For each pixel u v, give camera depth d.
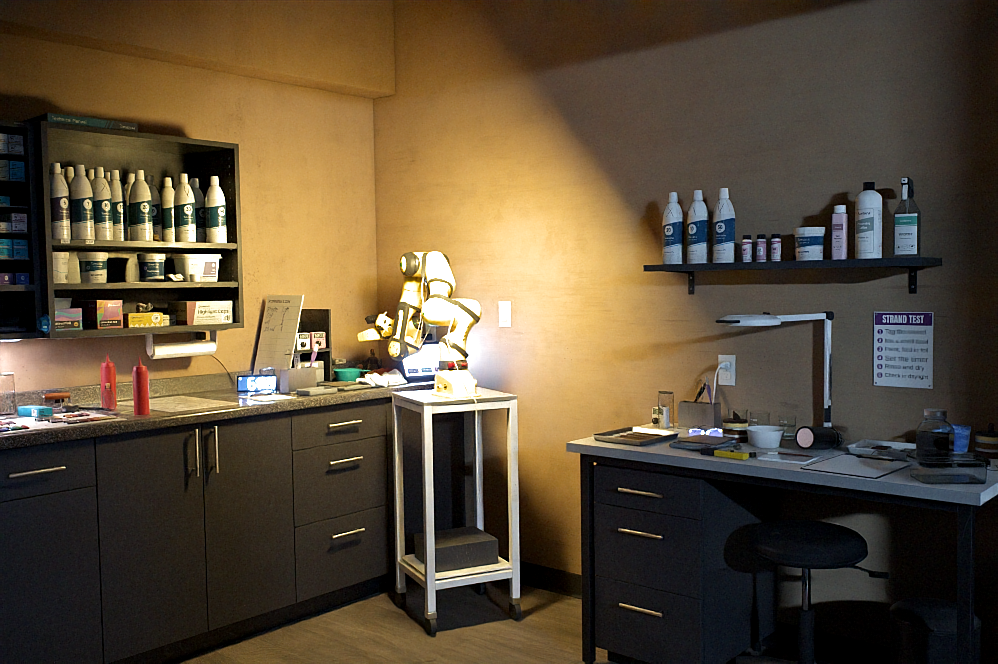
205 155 3.997
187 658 3.502
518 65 4.170
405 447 4.215
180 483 3.391
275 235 4.381
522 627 3.762
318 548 3.865
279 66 4.171
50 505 3.048
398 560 3.987
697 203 3.494
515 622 3.819
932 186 3.071
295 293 4.474
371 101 4.795
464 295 4.457
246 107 4.247
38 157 3.305
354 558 4.010
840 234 3.153
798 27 3.334
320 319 4.352
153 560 3.321
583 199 3.979
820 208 3.317
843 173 3.258
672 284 3.721
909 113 3.105
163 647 3.441
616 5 3.822
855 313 3.256
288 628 3.792
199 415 3.408
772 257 3.320
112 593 3.212
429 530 3.663
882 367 3.202
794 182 3.374
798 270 3.381
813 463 2.870
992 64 2.937
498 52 4.241
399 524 3.982
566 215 4.042
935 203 3.068
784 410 3.444
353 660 3.458
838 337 3.299
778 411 3.459
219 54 3.946
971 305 3.013
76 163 3.671
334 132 4.623
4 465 2.938
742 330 3.536
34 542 3.013
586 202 3.970
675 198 3.570
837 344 3.303
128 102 3.832
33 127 3.314
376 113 4.789
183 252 4.022
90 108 3.717
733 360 3.561
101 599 3.185
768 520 3.429
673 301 3.722
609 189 3.891
